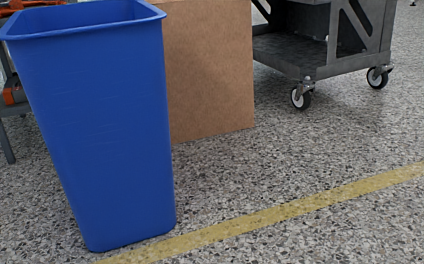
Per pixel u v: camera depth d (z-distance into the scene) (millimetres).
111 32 569
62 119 604
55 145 624
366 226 775
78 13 826
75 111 605
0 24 962
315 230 775
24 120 1407
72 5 816
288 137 1141
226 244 758
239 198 889
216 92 1131
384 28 1300
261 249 739
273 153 1063
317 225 788
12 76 1367
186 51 1054
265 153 1066
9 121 1409
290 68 1264
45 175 1045
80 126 620
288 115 1281
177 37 1030
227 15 1046
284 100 1401
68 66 570
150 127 667
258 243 754
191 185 951
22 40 532
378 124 1175
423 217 787
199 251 746
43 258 759
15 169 1086
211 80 1111
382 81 1384
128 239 767
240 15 1054
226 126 1190
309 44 1616
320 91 1455
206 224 816
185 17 1017
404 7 2845
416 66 1634
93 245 748
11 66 1438
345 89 1455
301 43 1640
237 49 1095
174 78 1073
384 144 1064
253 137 1157
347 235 756
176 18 1010
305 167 988
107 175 681
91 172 666
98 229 729
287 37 1755
